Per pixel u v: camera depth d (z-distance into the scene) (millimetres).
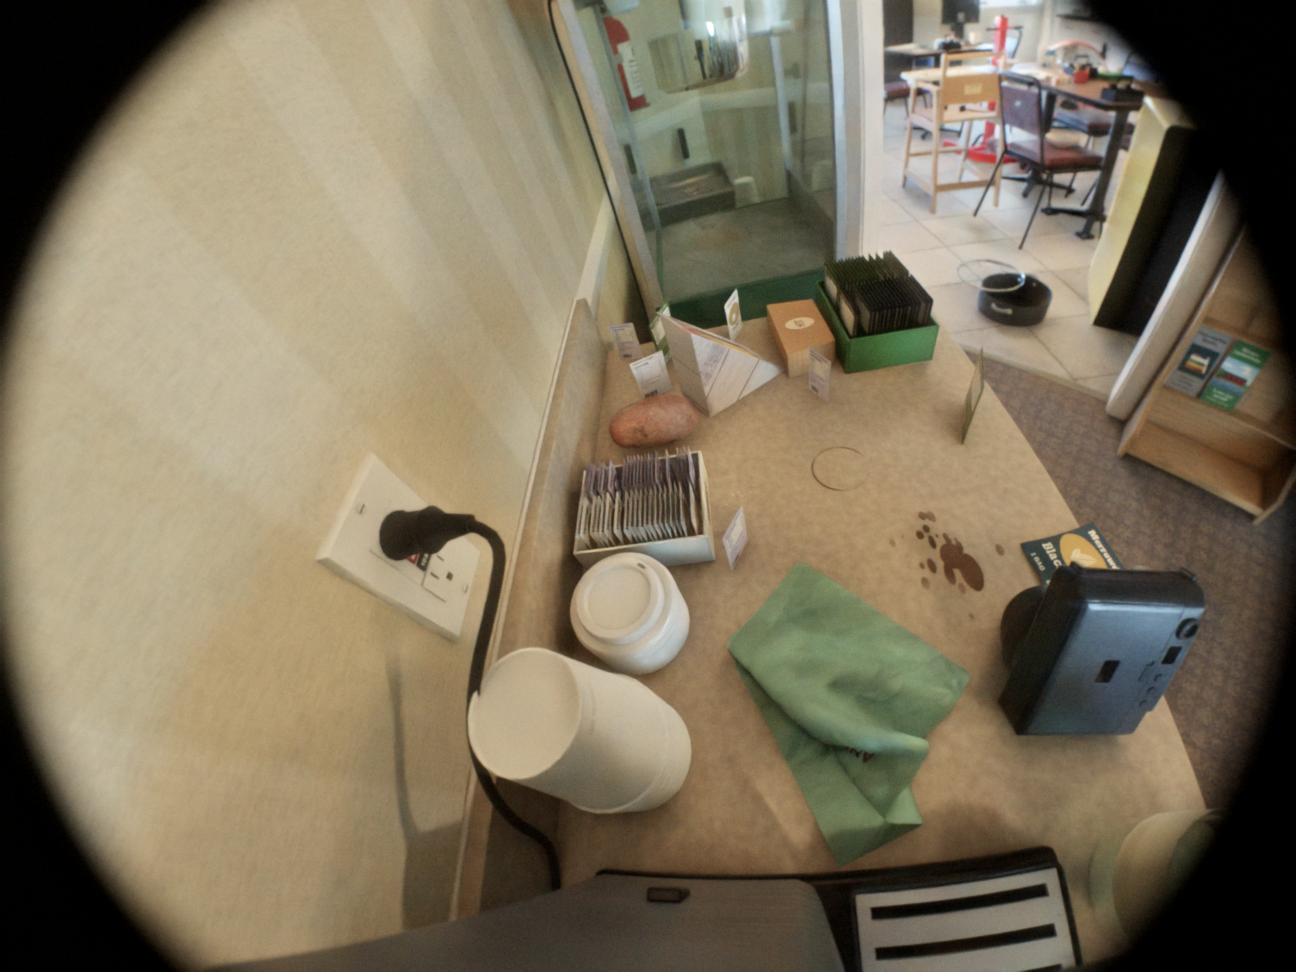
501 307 402
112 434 110
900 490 402
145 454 120
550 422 453
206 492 141
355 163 229
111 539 107
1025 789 238
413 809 209
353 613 202
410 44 282
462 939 115
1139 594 192
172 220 128
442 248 317
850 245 1635
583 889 208
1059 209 2025
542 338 489
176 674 120
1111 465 1174
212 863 112
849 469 433
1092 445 1235
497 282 400
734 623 375
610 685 227
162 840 99
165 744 110
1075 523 328
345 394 216
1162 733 221
